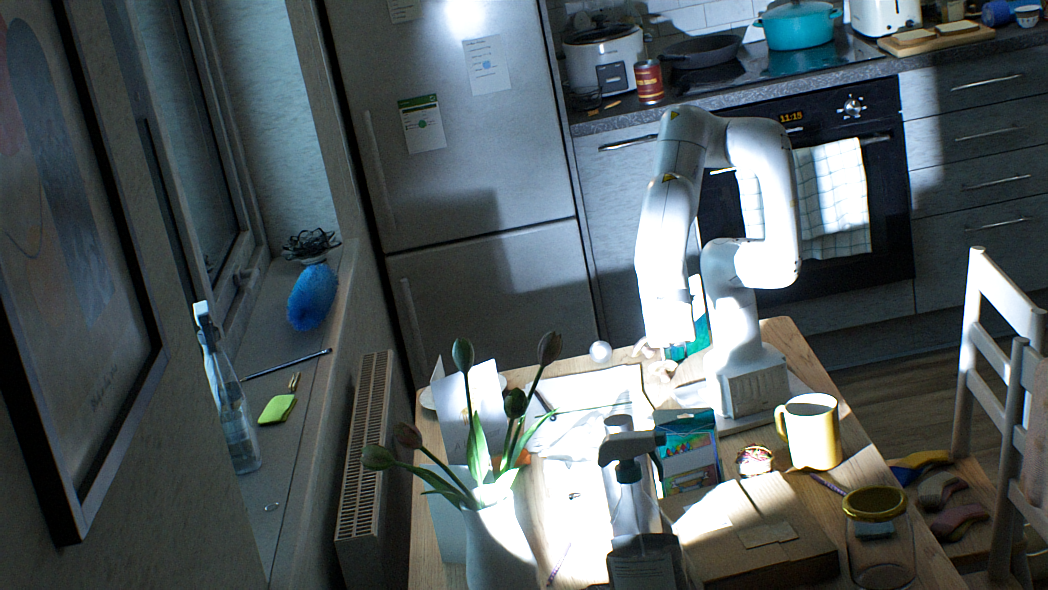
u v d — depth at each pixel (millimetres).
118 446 1327
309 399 2524
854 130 3947
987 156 4036
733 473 2237
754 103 3934
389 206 3868
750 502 2059
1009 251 4134
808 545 1927
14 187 1219
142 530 1427
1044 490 2110
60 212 1328
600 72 4059
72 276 1327
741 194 3924
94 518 1293
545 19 3830
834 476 2165
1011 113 3998
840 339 4268
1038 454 2118
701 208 3999
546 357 1873
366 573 2335
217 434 1812
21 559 1107
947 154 4028
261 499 2173
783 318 2782
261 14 3199
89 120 1464
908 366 4222
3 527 1085
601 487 2278
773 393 2385
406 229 3951
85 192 1417
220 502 1759
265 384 2623
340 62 3792
